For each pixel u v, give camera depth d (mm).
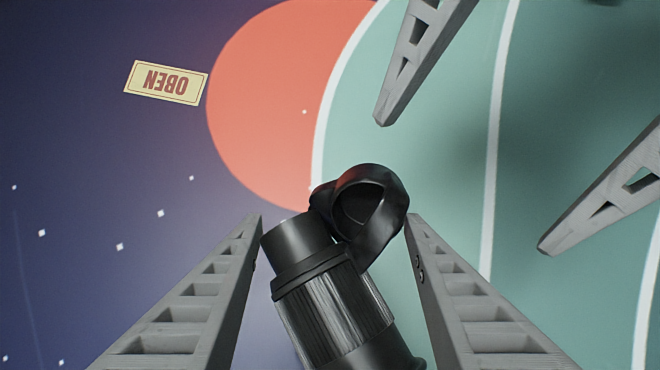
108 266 306
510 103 336
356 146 328
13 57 353
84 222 314
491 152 325
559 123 331
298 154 327
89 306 298
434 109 335
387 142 328
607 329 290
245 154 327
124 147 330
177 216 315
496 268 302
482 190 317
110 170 325
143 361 80
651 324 290
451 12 98
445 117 334
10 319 297
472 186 318
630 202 87
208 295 105
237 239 123
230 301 97
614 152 324
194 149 329
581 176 319
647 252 303
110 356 81
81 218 315
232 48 353
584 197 92
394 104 110
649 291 296
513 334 87
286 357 288
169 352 89
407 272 302
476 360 80
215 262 112
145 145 330
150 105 340
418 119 333
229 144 330
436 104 337
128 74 347
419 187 318
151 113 338
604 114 333
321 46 352
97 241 311
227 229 312
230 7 363
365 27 356
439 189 318
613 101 335
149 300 299
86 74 348
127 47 354
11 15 364
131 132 333
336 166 324
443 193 317
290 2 364
